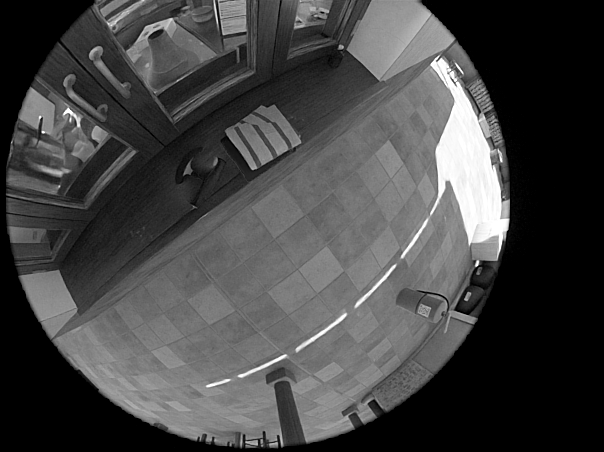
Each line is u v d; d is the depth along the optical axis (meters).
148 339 1.240
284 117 0.486
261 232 1.399
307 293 1.347
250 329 1.299
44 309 0.201
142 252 0.438
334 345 1.278
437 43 0.408
